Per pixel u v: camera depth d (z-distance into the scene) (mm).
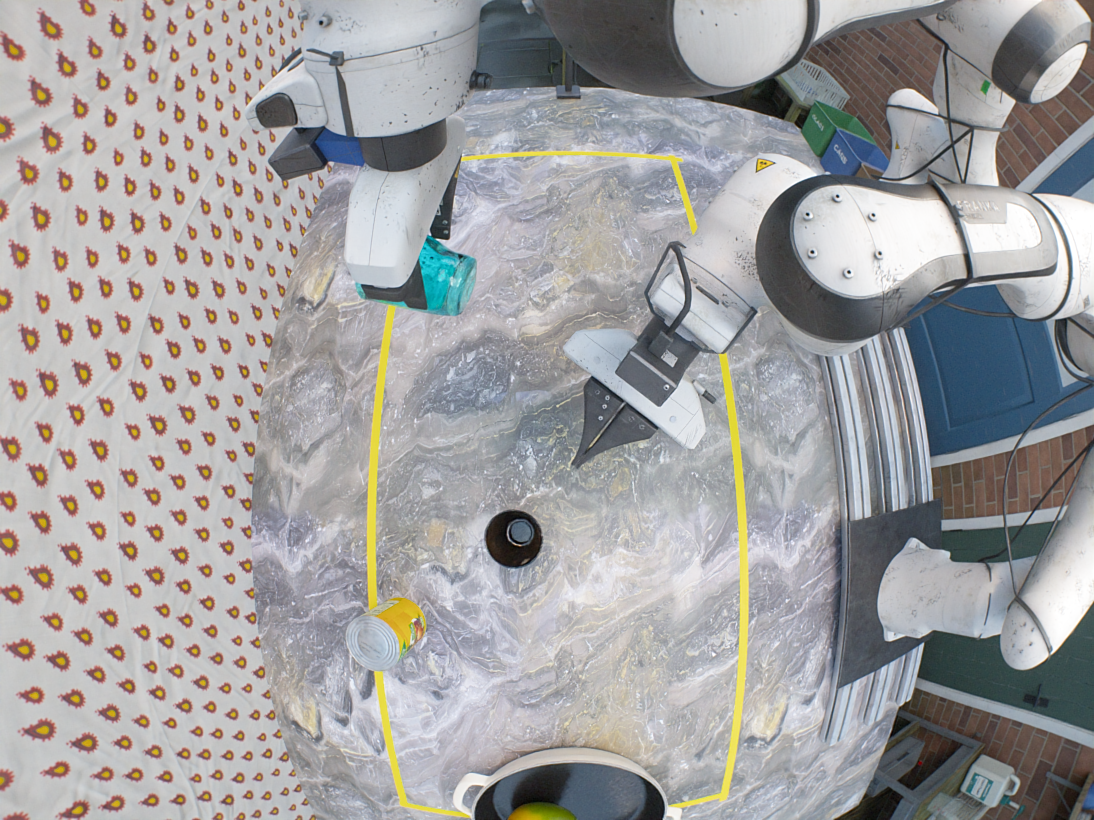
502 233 607
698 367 551
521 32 2283
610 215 619
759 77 76
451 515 498
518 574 481
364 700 425
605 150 665
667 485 510
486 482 510
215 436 419
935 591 308
